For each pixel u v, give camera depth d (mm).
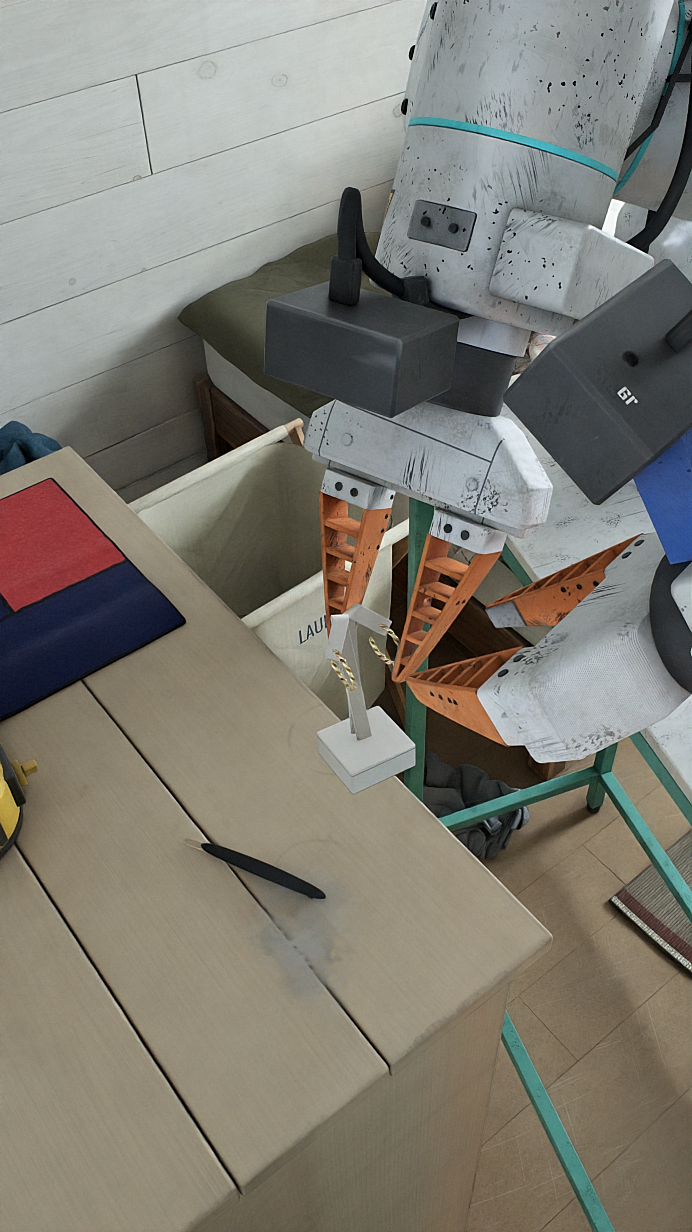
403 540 1871
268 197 2474
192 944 783
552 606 475
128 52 2085
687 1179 1635
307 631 1738
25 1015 749
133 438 2627
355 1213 937
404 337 413
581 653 364
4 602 1021
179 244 2398
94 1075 720
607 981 1854
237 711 932
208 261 2471
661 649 362
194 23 2134
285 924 792
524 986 1851
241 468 1920
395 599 2502
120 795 874
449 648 2392
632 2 438
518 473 497
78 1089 713
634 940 1905
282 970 768
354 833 845
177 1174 676
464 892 807
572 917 1938
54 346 2348
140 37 2083
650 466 339
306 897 807
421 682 458
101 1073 720
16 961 777
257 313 2365
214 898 808
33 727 925
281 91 2340
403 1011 745
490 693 393
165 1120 699
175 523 1883
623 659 361
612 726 367
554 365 317
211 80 2225
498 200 455
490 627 2052
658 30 457
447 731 2233
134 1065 724
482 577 539
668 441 317
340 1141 793
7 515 1114
